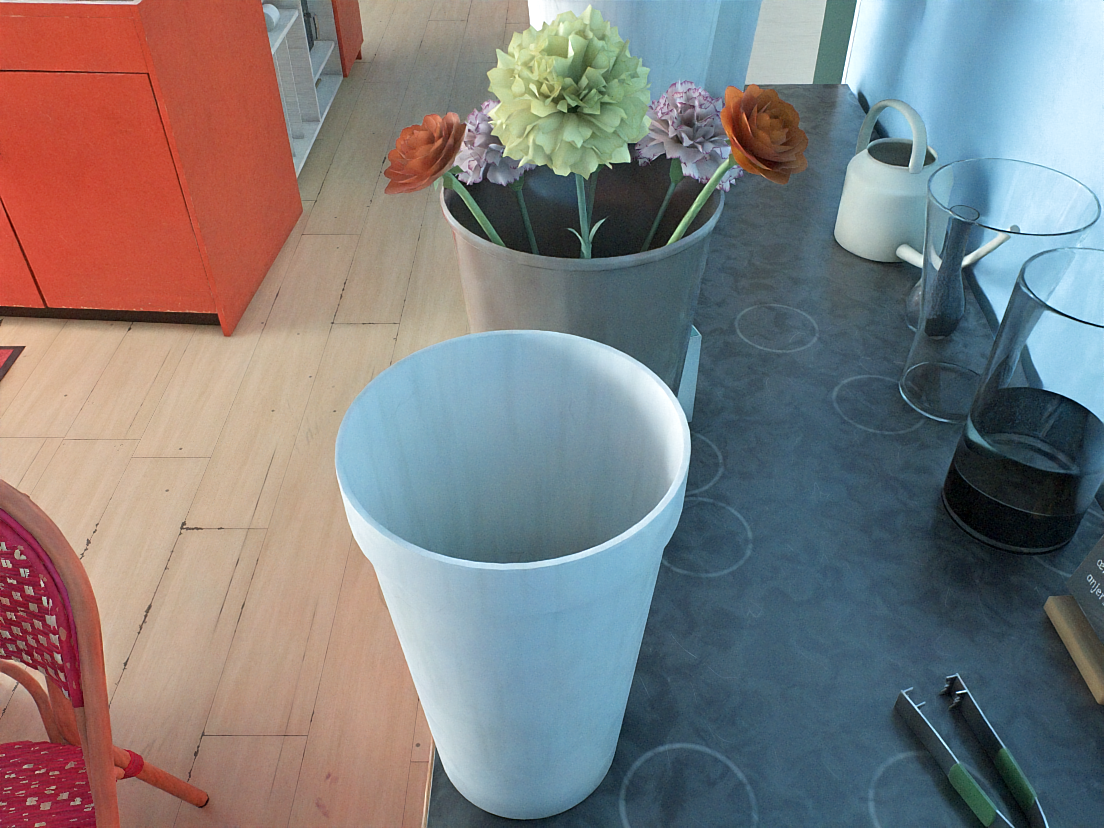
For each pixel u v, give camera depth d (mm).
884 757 708
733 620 805
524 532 694
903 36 1471
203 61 2415
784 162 564
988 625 798
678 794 688
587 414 619
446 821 675
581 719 585
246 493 2190
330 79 3856
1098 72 937
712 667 770
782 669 767
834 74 2905
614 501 639
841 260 1241
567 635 507
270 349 2614
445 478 642
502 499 674
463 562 455
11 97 2250
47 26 2131
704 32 1167
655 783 695
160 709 1763
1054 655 774
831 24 2809
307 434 2343
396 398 581
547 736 584
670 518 496
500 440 644
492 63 4221
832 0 2765
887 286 1192
